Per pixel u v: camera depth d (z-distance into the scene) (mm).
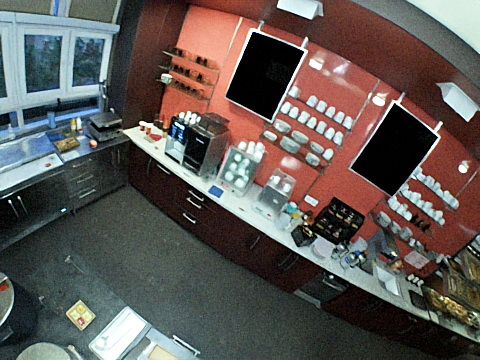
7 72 904
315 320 2081
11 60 895
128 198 2546
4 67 859
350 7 653
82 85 1793
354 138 1902
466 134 1057
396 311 1701
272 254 2068
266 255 2110
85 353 551
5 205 961
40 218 1380
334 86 1789
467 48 441
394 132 1589
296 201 2468
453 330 1406
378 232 2033
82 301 750
